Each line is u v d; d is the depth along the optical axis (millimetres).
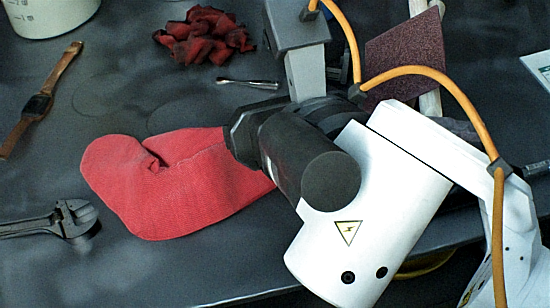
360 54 778
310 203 303
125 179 625
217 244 591
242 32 784
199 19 822
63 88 771
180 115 720
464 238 576
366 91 403
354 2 862
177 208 596
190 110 725
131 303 549
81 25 870
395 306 1260
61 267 579
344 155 301
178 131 643
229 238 595
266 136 369
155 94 749
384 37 762
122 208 617
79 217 622
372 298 334
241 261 576
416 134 315
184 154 627
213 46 756
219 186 605
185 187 605
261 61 780
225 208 605
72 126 720
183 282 563
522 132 668
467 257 1328
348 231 323
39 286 564
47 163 679
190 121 712
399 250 327
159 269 574
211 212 600
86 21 876
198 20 822
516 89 718
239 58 787
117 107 737
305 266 332
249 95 737
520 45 778
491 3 849
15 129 702
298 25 417
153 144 659
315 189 302
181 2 890
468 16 828
